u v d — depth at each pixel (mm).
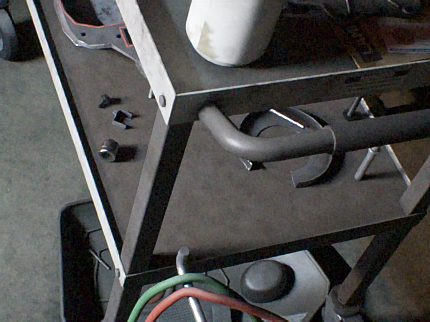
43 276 1681
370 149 1323
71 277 1666
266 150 857
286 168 1369
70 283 1652
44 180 1814
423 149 2097
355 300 1593
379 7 1058
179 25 976
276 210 1316
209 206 1294
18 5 2098
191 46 961
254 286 1706
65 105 1349
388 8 1060
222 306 1691
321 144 878
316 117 1448
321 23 1029
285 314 1704
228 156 1359
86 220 1750
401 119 913
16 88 1944
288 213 1317
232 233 1274
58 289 1671
